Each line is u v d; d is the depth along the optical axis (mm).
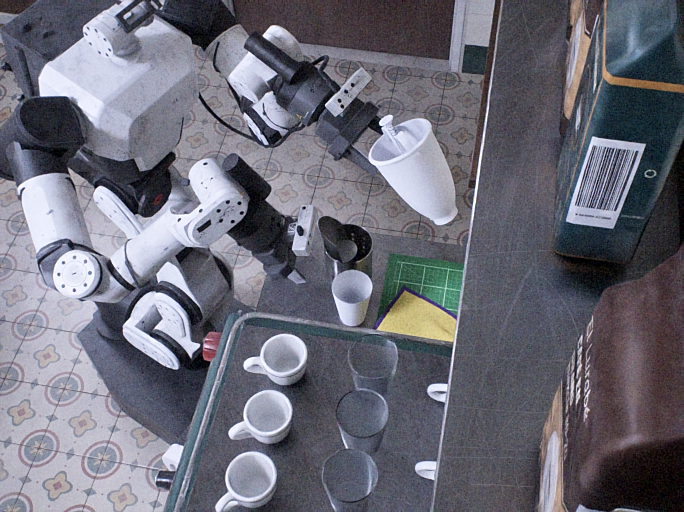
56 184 1442
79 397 2669
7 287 2917
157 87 1571
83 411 2641
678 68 691
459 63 3468
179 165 3232
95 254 1424
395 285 1809
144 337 2405
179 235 1392
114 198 1862
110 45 1449
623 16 735
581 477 552
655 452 494
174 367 2438
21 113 1429
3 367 2736
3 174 1514
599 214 842
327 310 1779
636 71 700
